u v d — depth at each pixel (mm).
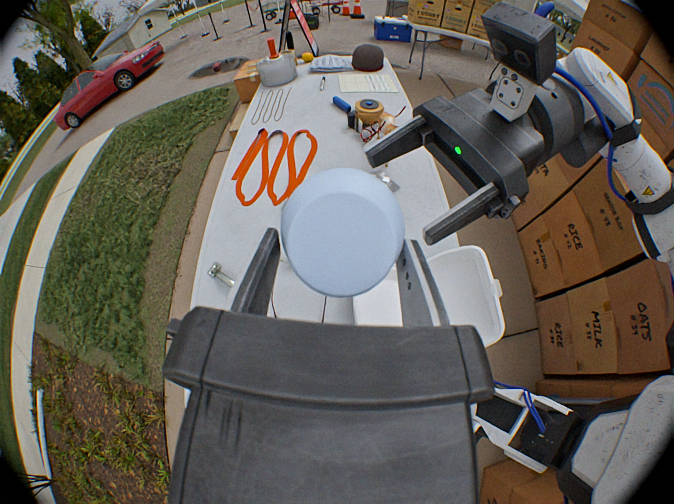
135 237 1521
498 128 122
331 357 54
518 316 1116
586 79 76
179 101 2454
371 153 173
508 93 104
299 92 908
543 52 55
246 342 55
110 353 1115
